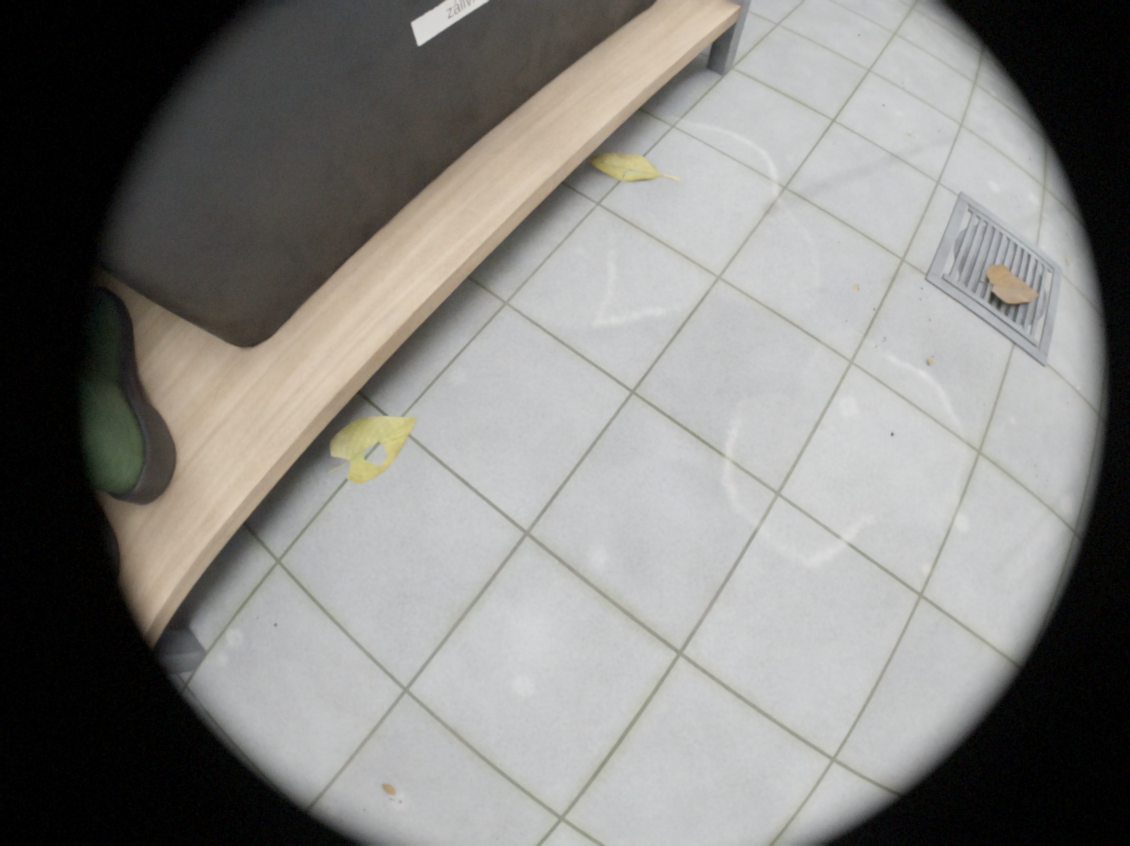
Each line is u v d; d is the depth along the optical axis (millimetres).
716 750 406
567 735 411
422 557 467
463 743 406
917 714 411
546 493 492
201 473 369
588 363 545
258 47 246
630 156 651
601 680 429
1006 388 541
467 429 515
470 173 486
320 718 407
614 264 594
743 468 504
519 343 553
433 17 344
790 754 403
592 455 507
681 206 629
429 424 517
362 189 403
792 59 756
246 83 256
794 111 705
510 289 579
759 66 744
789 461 507
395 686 422
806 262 600
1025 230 637
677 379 539
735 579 463
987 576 460
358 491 489
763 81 730
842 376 543
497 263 592
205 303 332
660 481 498
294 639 434
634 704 422
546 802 388
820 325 567
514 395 530
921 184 658
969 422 524
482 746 405
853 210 634
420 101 394
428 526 478
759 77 733
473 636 441
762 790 391
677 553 472
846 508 489
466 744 406
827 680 428
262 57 253
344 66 310
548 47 489
